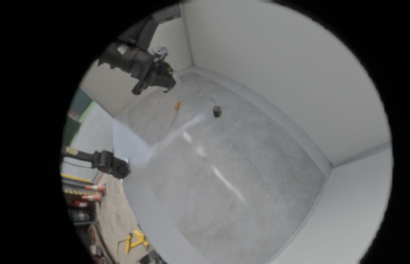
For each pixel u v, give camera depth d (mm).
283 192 395
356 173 226
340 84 169
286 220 354
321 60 163
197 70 724
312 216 338
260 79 485
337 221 195
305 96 354
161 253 285
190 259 291
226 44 393
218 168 423
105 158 242
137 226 973
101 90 295
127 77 421
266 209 372
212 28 308
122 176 368
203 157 436
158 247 295
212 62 614
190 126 488
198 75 680
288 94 426
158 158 430
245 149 453
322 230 229
